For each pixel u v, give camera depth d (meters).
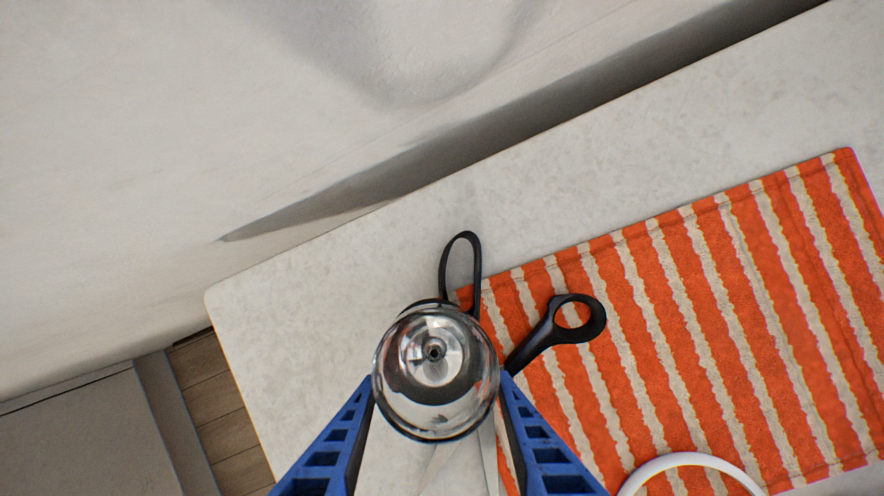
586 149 0.231
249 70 0.112
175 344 0.950
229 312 0.243
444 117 0.223
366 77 0.143
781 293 0.218
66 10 0.073
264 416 0.239
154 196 0.162
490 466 0.218
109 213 0.159
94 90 0.094
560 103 0.310
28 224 0.140
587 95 0.323
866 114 0.220
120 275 0.246
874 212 0.216
